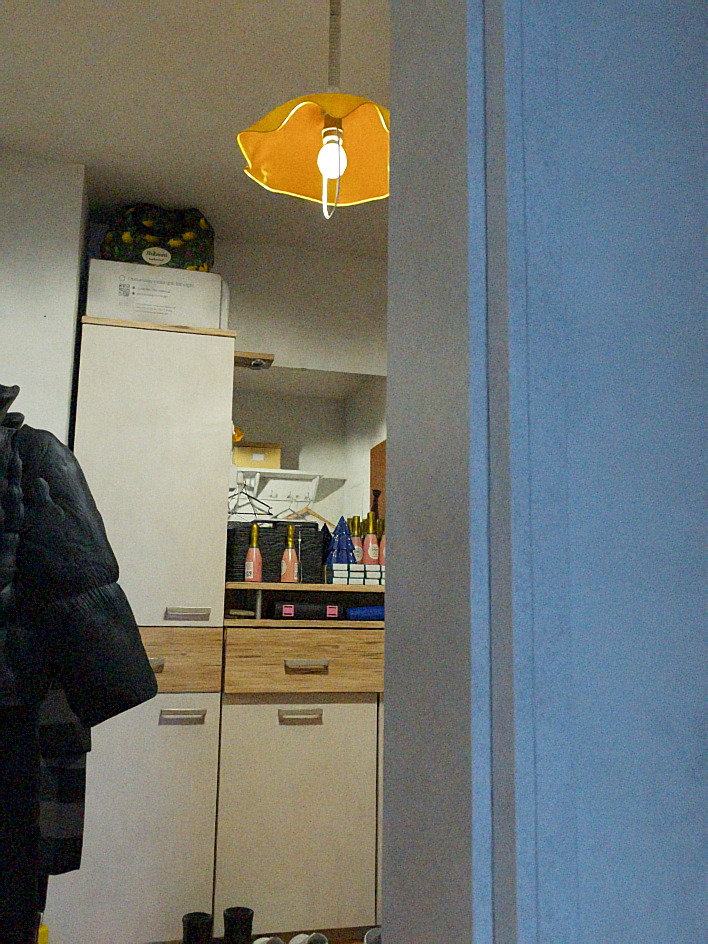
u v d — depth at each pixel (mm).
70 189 2753
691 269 675
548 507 599
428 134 771
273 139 1840
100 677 1698
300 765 2718
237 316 3281
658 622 620
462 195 677
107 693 1699
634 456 636
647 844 591
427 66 786
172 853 2584
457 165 693
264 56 2219
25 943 1992
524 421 604
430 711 682
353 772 2757
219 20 2086
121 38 2158
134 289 2828
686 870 595
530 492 598
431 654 688
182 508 2751
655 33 703
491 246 652
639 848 589
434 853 656
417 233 787
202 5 2035
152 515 2724
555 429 609
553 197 639
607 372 641
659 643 617
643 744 602
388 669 798
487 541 624
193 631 2700
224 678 2677
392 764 770
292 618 2817
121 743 2596
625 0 700
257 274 3328
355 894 2699
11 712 1793
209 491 2781
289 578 2832
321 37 2142
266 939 2566
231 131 2570
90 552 1741
